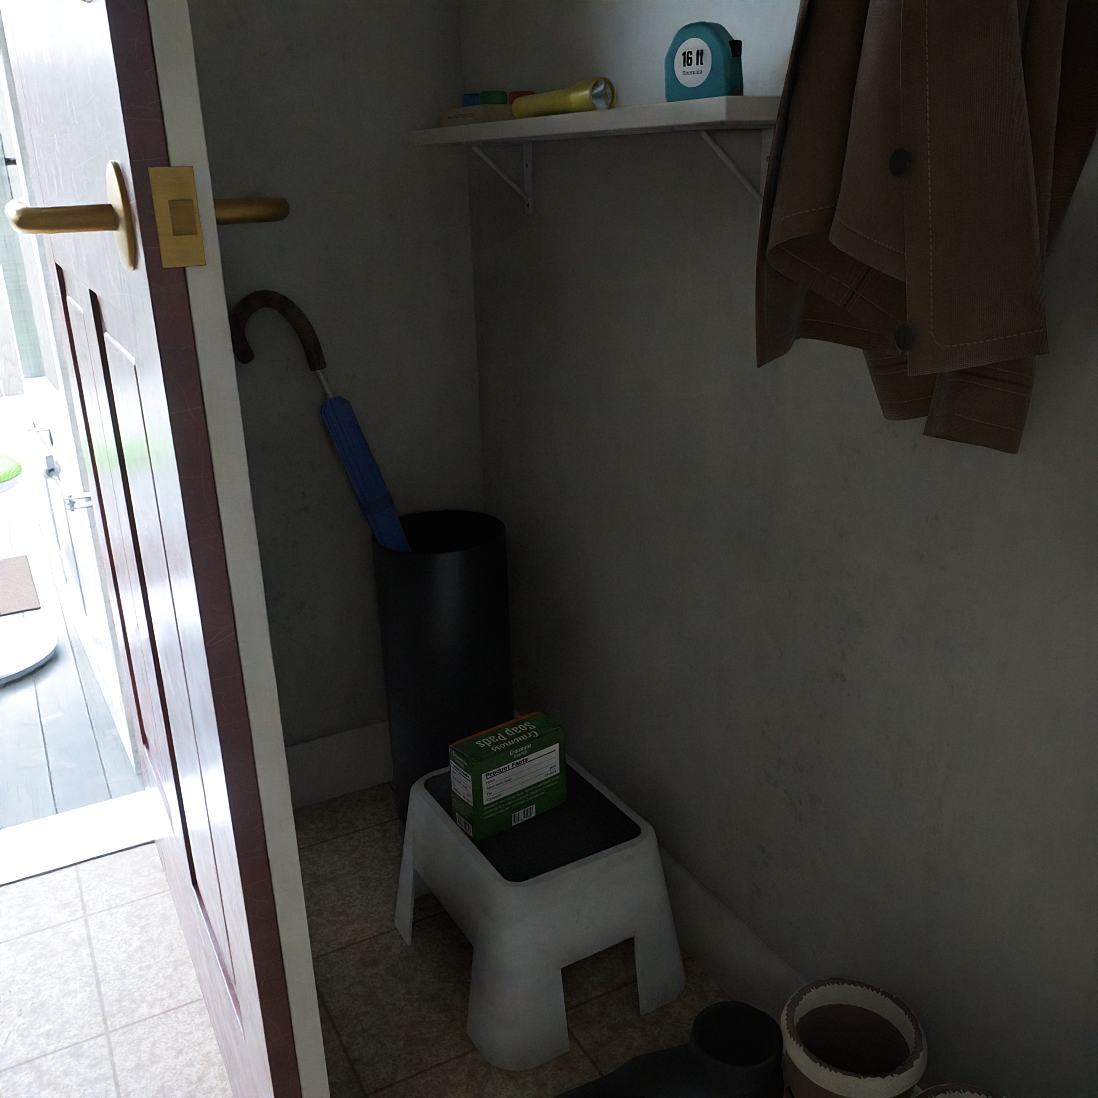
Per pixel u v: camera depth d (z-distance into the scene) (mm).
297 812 1747
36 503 3459
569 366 1426
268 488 1592
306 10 1426
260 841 766
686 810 1370
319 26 1439
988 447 792
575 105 1124
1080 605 796
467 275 1642
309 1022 833
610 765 1540
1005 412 711
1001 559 852
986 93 627
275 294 1449
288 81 1441
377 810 1745
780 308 790
